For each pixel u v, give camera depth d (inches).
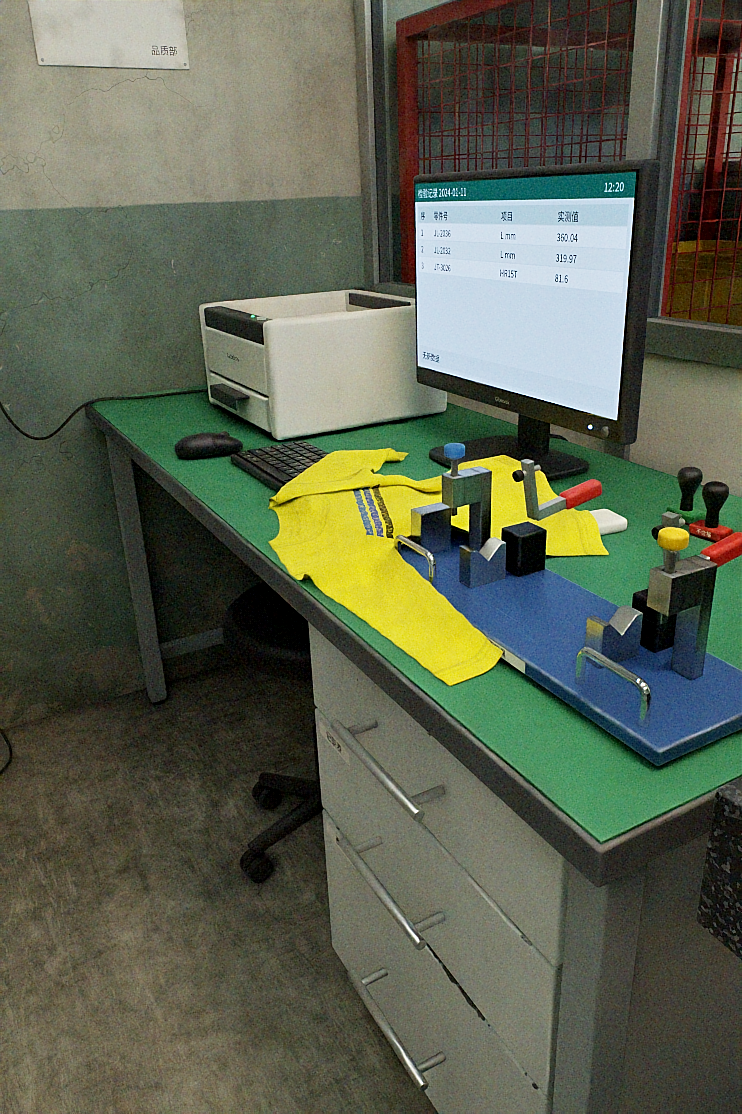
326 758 41.66
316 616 35.31
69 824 67.66
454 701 27.80
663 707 25.66
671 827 22.71
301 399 56.90
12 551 75.32
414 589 34.08
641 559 37.75
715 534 38.90
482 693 28.18
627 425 41.75
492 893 29.58
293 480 47.11
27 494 74.34
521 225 44.94
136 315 73.84
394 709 33.37
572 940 25.73
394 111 79.03
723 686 26.61
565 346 44.02
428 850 33.49
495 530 39.99
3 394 70.75
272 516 44.54
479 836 29.49
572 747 25.29
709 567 25.50
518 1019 29.95
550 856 25.77
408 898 36.39
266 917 58.20
